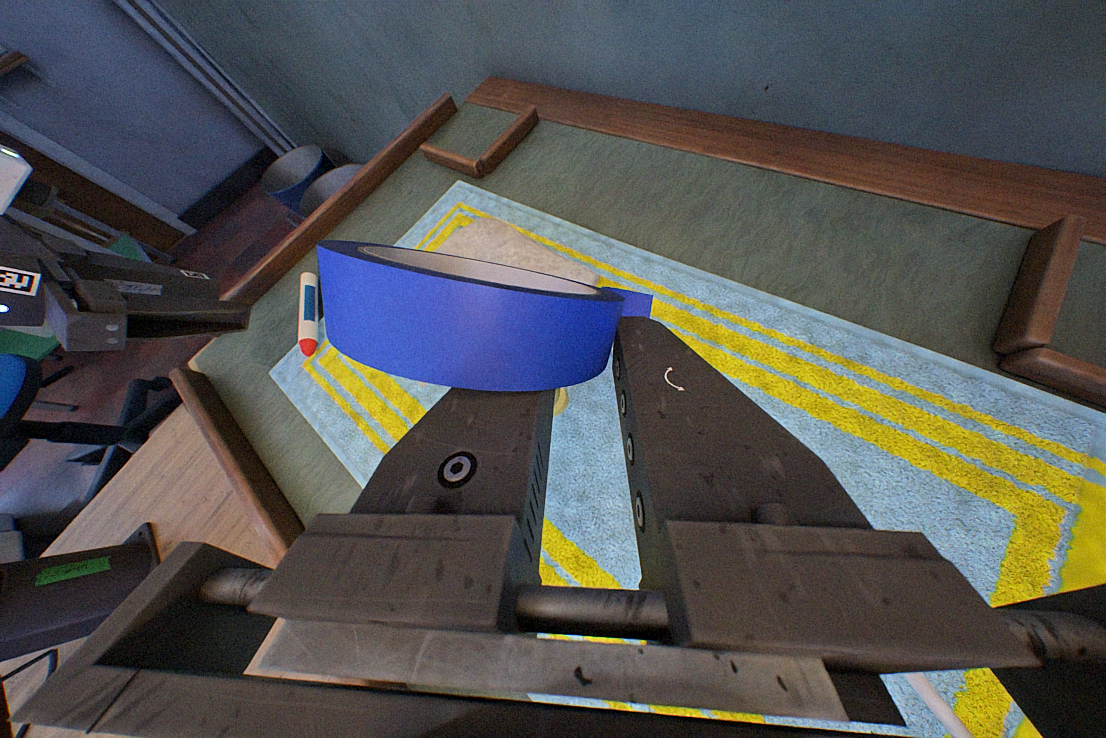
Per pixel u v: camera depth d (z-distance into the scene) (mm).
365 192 425
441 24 473
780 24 266
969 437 183
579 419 237
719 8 281
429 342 60
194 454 380
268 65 992
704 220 292
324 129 1166
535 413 67
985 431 182
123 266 237
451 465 58
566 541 206
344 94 844
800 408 208
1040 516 164
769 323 236
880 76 257
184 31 1189
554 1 356
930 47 231
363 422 277
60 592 272
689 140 340
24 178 167
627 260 288
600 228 316
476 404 71
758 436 58
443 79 568
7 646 260
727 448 56
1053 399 182
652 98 378
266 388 325
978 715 142
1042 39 203
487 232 285
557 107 419
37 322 189
